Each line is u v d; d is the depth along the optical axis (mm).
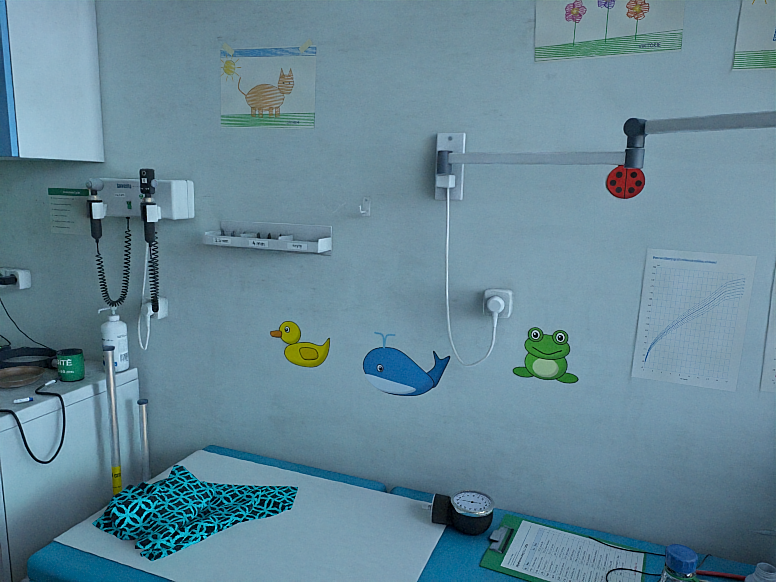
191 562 1231
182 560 1237
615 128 1280
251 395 1759
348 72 1485
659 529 1381
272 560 1245
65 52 1664
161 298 1802
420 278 1502
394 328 1551
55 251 1965
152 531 1291
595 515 1432
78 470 1688
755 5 1153
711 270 1254
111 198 1721
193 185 1716
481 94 1373
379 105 1469
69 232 1926
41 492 1582
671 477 1352
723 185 1222
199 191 1711
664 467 1355
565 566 1249
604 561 1269
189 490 1438
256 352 1727
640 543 1342
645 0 1220
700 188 1238
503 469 1501
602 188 1309
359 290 1571
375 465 1639
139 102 1740
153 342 1869
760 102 1176
